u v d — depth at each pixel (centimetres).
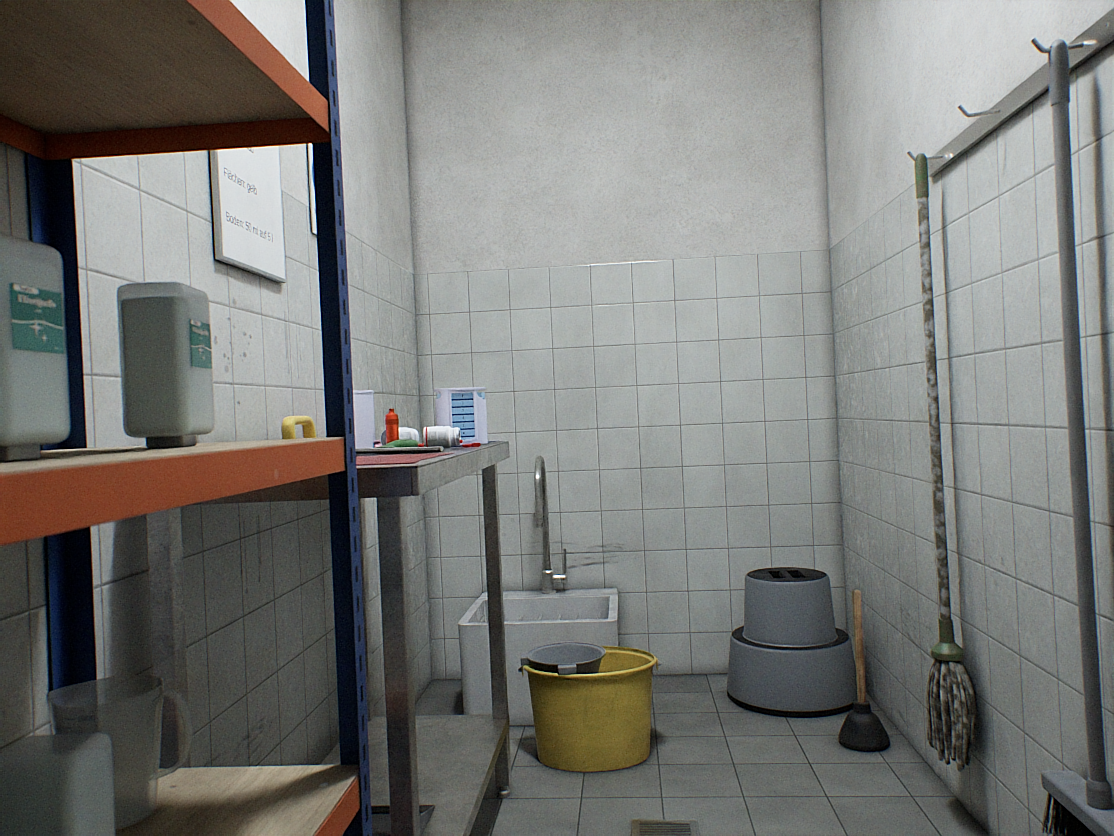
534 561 321.9
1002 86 169.8
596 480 319.9
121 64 95.6
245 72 99.0
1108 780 143.4
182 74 98.8
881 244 250.7
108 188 132.1
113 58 94.0
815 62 312.7
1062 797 144.9
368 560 252.6
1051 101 138.7
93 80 99.6
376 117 283.2
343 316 111.9
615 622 271.1
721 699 289.2
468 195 323.2
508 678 272.5
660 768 236.4
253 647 174.4
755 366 315.0
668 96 317.0
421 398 325.0
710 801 215.6
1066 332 138.2
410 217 323.3
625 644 319.4
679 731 262.5
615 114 318.6
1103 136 136.0
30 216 113.9
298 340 205.8
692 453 317.0
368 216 268.6
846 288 291.1
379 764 196.8
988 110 173.1
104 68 96.5
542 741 241.5
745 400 315.4
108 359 129.9
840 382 304.7
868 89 257.2
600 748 235.5
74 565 117.4
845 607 312.8
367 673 225.2
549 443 321.2
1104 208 136.4
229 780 111.1
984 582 188.7
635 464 318.7
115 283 132.7
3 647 106.2
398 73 315.5
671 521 317.8
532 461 321.8
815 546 313.6
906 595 242.6
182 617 134.0
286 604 191.8
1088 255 141.5
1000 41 170.0
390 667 128.8
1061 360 151.5
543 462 309.4
